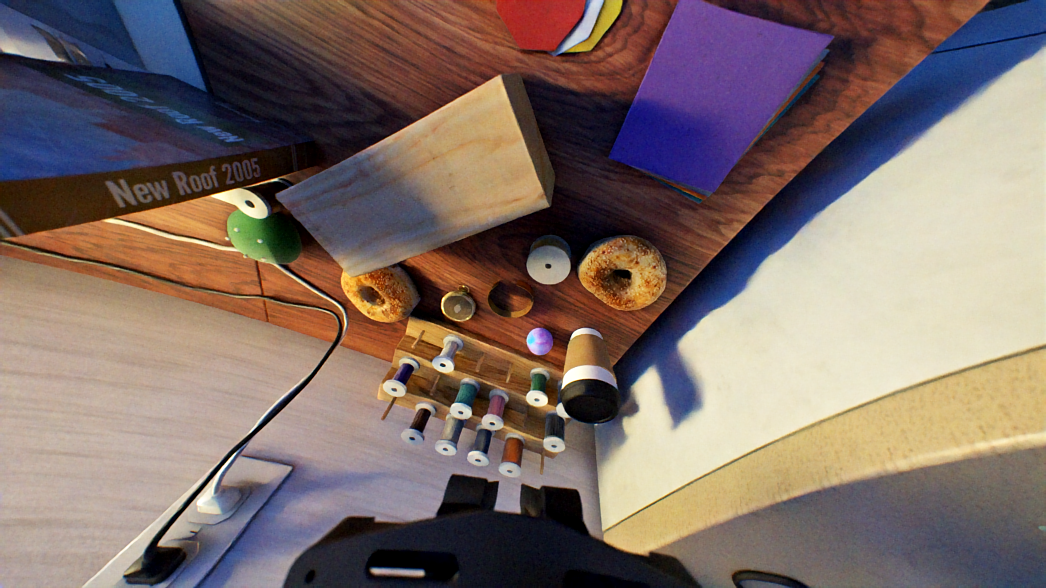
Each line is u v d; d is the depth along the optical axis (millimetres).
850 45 221
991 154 235
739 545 303
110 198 188
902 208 257
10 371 384
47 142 185
